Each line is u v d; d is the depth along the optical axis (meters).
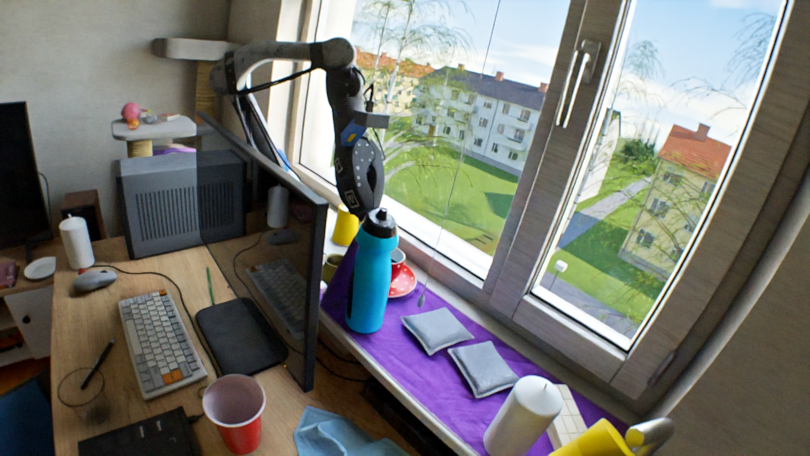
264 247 0.475
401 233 0.921
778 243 0.323
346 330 0.621
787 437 0.288
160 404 0.492
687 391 0.393
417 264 0.882
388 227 0.543
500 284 0.690
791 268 0.286
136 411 0.463
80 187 1.189
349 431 0.551
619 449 0.129
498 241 0.703
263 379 0.609
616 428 0.495
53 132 1.023
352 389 0.640
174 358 0.568
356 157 0.589
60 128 1.038
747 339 0.330
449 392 0.534
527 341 0.687
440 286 0.818
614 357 0.535
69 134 1.075
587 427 0.495
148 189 0.764
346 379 0.616
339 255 0.701
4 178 0.818
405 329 0.657
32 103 0.920
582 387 0.582
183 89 1.361
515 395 0.400
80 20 0.926
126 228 0.757
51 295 0.938
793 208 0.313
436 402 0.511
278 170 0.420
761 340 0.317
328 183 1.148
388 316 0.682
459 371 0.581
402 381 0.539
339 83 0.614
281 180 0.400
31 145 0.855
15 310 0.846
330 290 0.619
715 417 0.363
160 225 0.826
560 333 0.608
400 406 0.570
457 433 0.463
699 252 0.417
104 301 0.652
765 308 0.312
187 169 0.822
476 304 0.770
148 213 0.788
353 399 0.618
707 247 0.408
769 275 0.313
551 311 0.631
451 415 0.492
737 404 0.340
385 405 0.578
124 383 0.500
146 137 0.919
